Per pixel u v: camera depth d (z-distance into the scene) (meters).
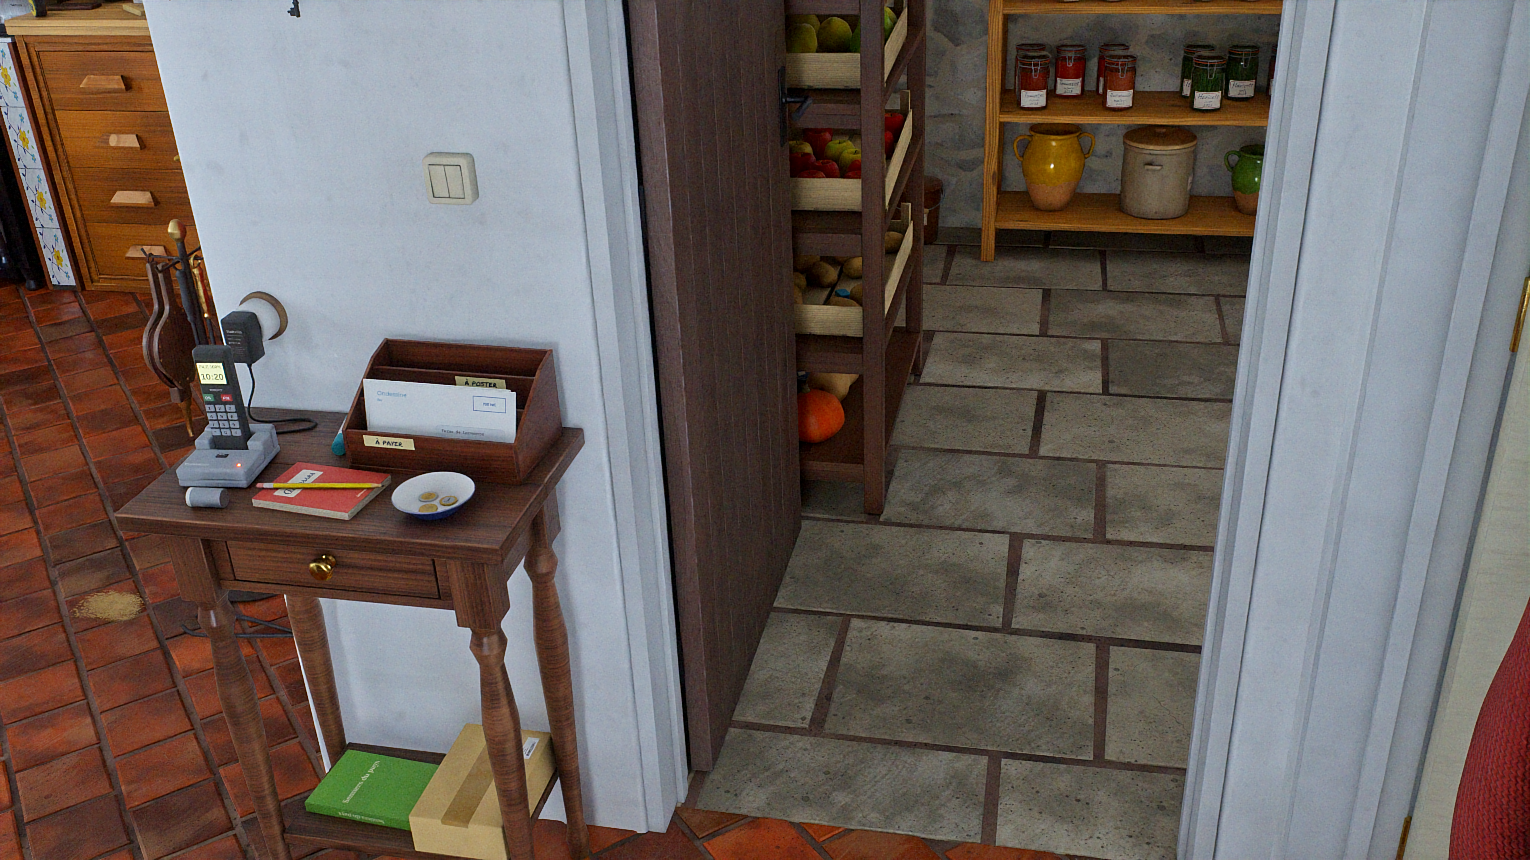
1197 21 4.572
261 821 2.151
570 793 2.272
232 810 2.490
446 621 2.272
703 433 2.289
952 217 5.052
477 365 1.990
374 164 1.919
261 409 2.132
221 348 1.892
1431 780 1.852
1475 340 1.607
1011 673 2.740
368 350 2.062
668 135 1.988
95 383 4.145
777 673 2.770
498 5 1.779
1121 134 4.790
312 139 1.922
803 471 3.288
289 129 1.923
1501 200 1.531
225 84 1.912
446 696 2.348
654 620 2.236
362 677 2.369
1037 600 2.959
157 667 2.872
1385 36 1.576
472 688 2.327
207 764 2.598
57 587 3.168
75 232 4.740
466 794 2.126
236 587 1.945
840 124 2.887
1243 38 4.566
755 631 2.797
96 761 2.616
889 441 3.354
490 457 1.879
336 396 2.112
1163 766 2.492
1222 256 4.693
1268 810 2.098
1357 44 1.586
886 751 2.550
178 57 1.908
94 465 3.684
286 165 1.949
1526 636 0.685
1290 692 1.995
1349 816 1.960
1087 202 4.807
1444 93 1.505
